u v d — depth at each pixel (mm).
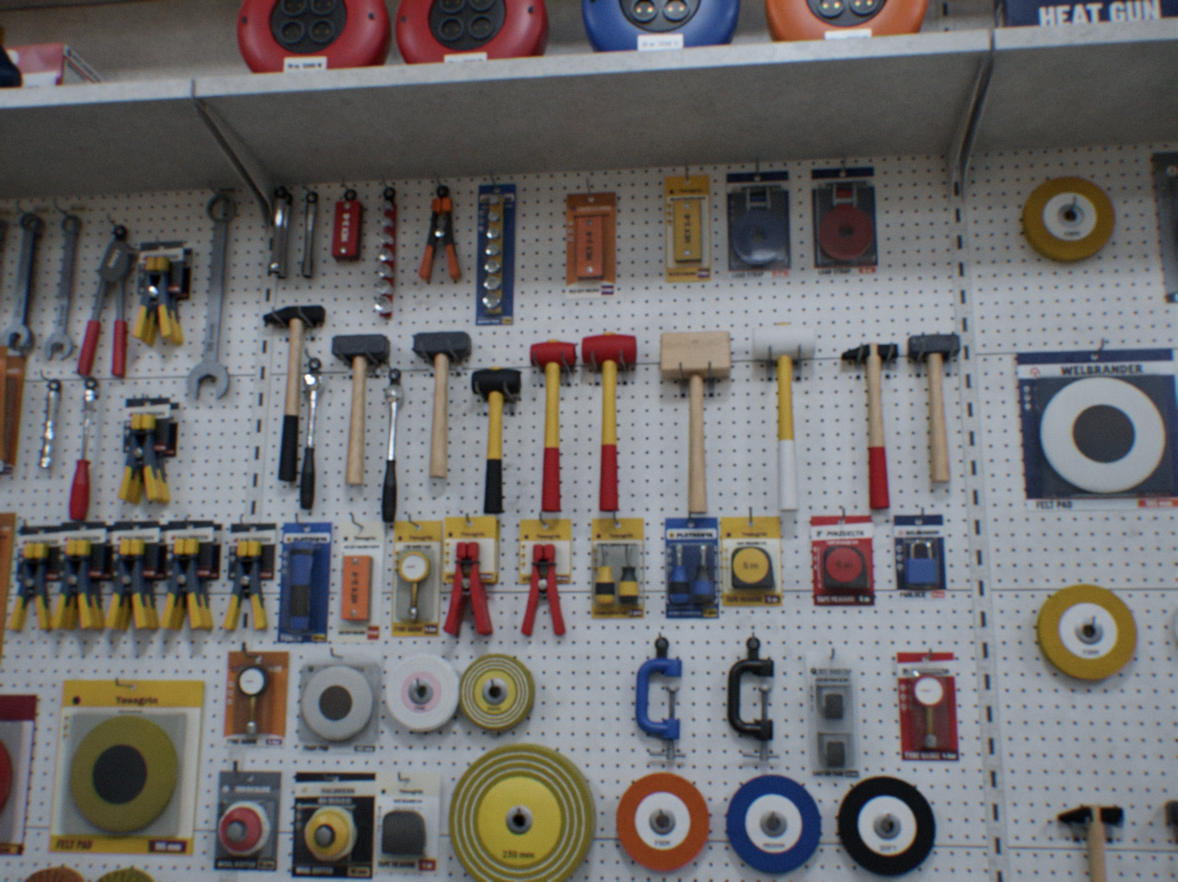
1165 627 1979
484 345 2235
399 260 2294
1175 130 2109
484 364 2227
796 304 2177
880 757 1990
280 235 2280
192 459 2259
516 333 2232
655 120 2088
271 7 2095
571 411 2186
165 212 2380
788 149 2189
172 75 2447
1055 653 1965
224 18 2460
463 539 2116
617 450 2160
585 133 2136
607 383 2141
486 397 2211
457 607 2076
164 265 2284
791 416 2086
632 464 2150
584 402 2187
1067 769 1950
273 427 2252
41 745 2175
